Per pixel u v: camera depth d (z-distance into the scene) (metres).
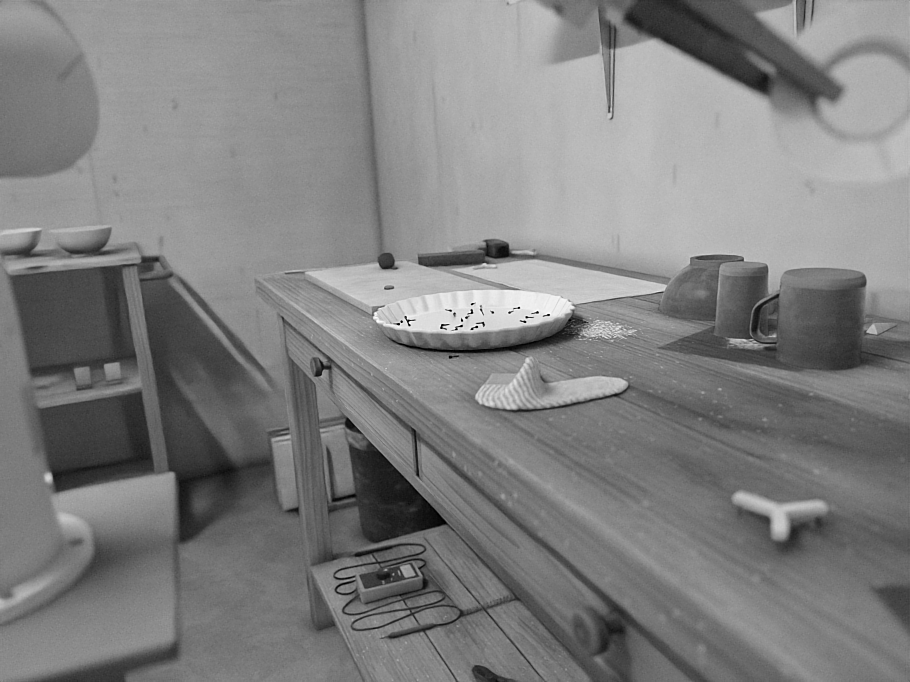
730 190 1.186
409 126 2.417
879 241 0.964
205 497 2.577
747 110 1.131
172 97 2.462
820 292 0.744
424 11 2.174
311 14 2.591
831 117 1.001
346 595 1.632
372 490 2.137
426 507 2.173
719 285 0.907
